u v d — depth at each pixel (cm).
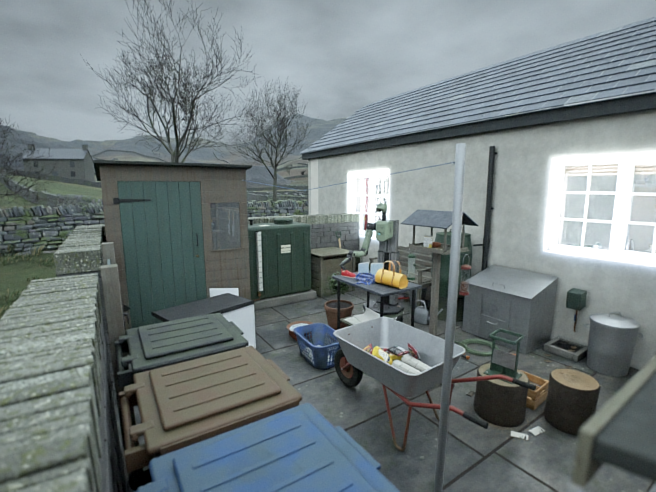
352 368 297.4
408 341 279.0
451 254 162.7
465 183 471.6
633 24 427.7
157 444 97.3
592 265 352.0
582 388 233.7
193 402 114.4
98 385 93.9
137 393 122.8
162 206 363.1
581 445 34.7
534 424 250.5
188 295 390.4
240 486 81.0
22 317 116.2
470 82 581.6
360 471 88.2
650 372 45.2
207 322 184.9
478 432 243.7
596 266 349.0
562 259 376.3
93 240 306.7
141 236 355.8
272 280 518.2
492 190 439.3
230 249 408.9
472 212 466.7
